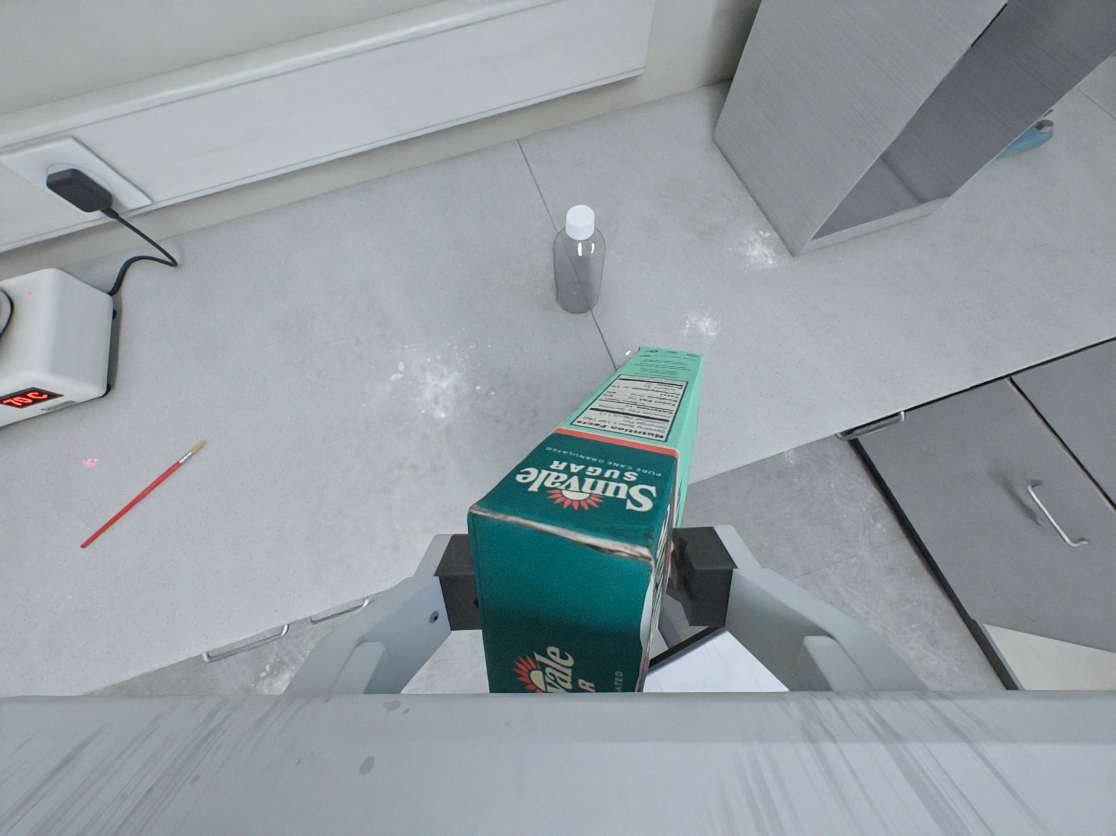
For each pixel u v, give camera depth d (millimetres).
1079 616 792
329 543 408
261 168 488
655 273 500
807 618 65
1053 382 716
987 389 821
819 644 60
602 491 78
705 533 89
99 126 403
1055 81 371
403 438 442
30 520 433
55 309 443
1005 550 888
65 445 461
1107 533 710
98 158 423
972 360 439
